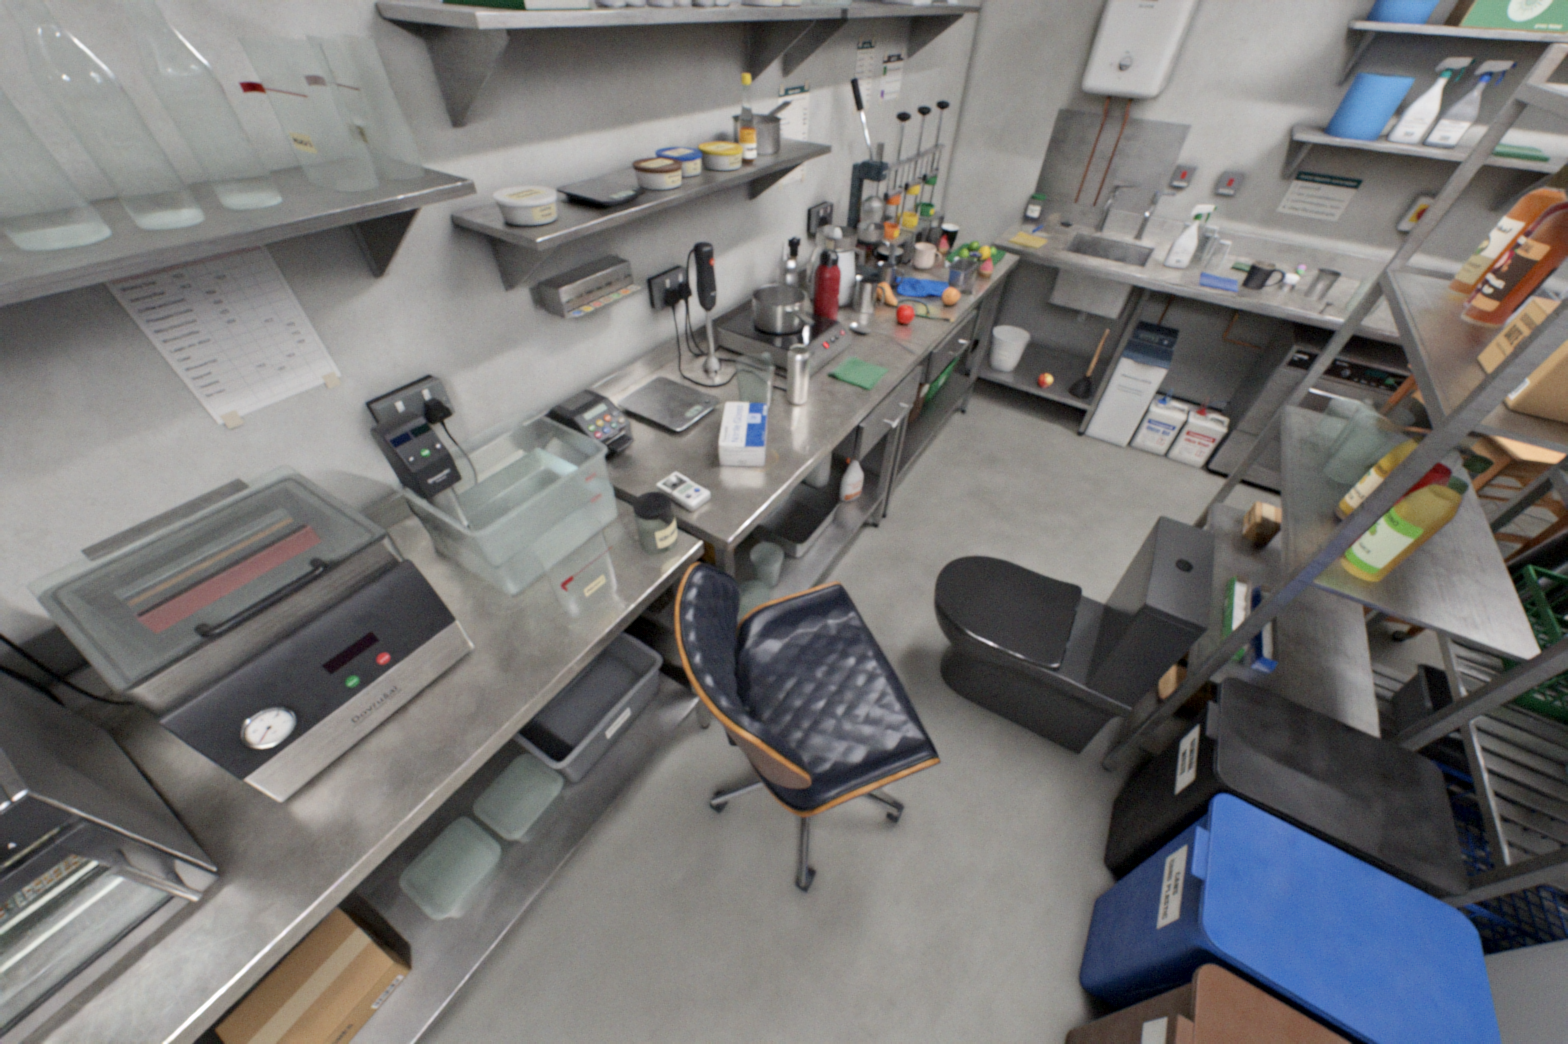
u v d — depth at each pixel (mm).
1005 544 2617
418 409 1230
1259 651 1513
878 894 1594
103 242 671
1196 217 2603
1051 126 3012
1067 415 3435
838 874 1626
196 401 951
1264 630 1581
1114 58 2521
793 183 2128
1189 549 1484
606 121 1382
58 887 657
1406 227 2509
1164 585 1390
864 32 2131
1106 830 1740
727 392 1770
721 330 1925
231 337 955
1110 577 2495
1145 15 2396
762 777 1296
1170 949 1108
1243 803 1151
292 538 876
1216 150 2735
